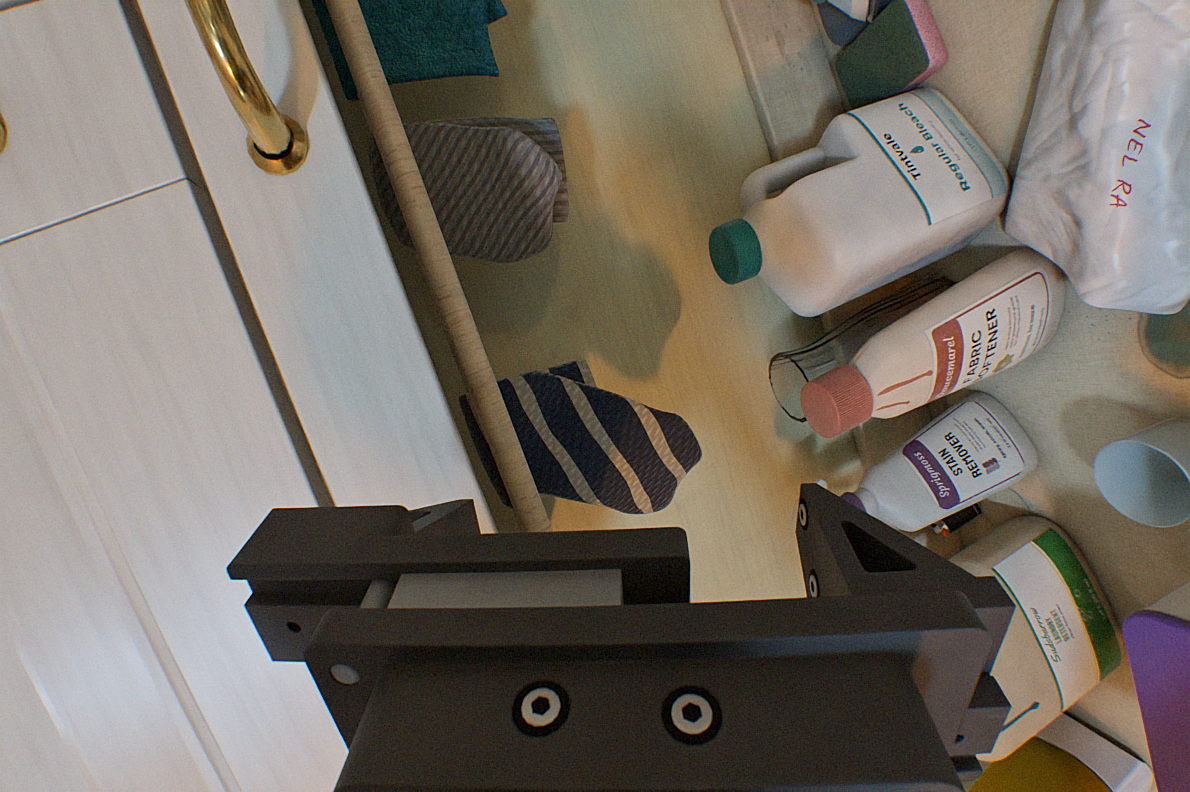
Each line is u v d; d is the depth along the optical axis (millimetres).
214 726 201
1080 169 369
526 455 409
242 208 193
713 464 598
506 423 273
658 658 82
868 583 117
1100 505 485
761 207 450
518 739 74
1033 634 487
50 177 181
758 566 616
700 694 77
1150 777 514
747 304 600
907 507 506
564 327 552
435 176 374
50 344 183
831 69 596
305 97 197
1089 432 472
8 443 186
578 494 425
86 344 186
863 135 456
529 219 400
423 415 212
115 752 196
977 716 111
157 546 194
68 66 181
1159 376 406
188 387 195
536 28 533
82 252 185
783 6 577
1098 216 365
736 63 586
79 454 187
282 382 221
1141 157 344
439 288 263
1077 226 384
